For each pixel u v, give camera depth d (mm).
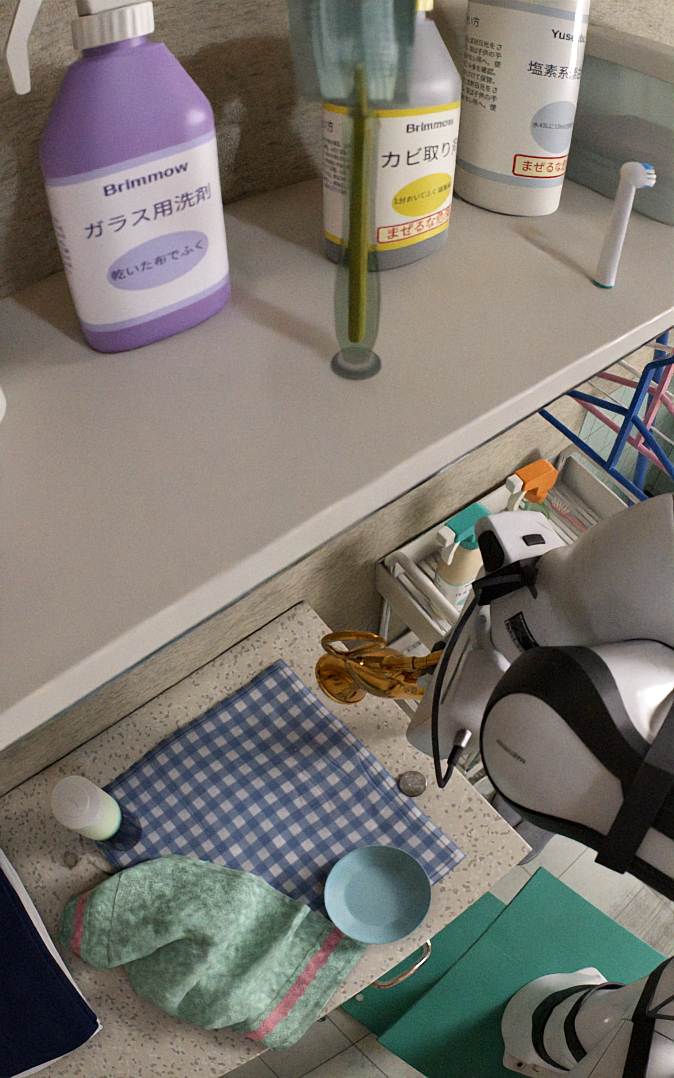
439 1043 605
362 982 558
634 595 339
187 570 206
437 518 970
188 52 279
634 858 243
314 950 576
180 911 562
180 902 575
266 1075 1006
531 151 334
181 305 273
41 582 201
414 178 279
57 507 221
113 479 230
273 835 660
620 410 550
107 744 718
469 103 328
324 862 643
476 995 647
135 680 710
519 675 313
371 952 580
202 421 248
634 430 1407
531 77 289
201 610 210
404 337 284
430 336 285
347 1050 1057
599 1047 357
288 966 564
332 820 674
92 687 195
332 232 309
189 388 261
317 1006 535
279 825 668
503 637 437
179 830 658
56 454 238
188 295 271
